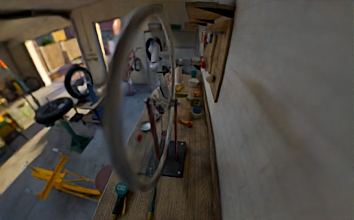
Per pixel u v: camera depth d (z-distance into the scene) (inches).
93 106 71.09
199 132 35.21
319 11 3.75
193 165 26.75
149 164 26.28
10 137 61.20
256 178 9.97
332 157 3.61
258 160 10.25
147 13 7.23
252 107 12.57
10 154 53.27
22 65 131.51
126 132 80.42
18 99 124.57
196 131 35.53
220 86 26.81
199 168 26.11
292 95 6.77
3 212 26.25
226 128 21.18
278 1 6.80
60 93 132.23
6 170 43.54
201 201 20.30
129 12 91.98
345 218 2.18
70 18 89.36
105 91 5.52
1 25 41.21
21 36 88.89
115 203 18.47
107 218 16.78
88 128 81.93
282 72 7.74
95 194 44.00
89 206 41.53
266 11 8.70
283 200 6.07
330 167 3.60
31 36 97.21
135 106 105.85
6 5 29.95
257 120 11.35
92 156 63.23
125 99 115.69
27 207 32.97
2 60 106.93
